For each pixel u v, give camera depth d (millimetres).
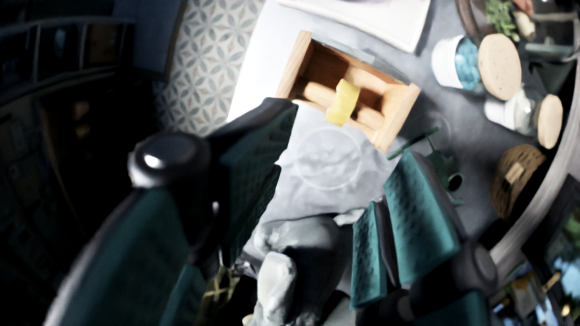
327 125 252
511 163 160
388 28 170
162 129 1184
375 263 56
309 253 244
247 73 237
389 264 53
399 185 61
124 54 940
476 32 124
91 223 773
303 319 187
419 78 195
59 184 468
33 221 353
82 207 681
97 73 740
